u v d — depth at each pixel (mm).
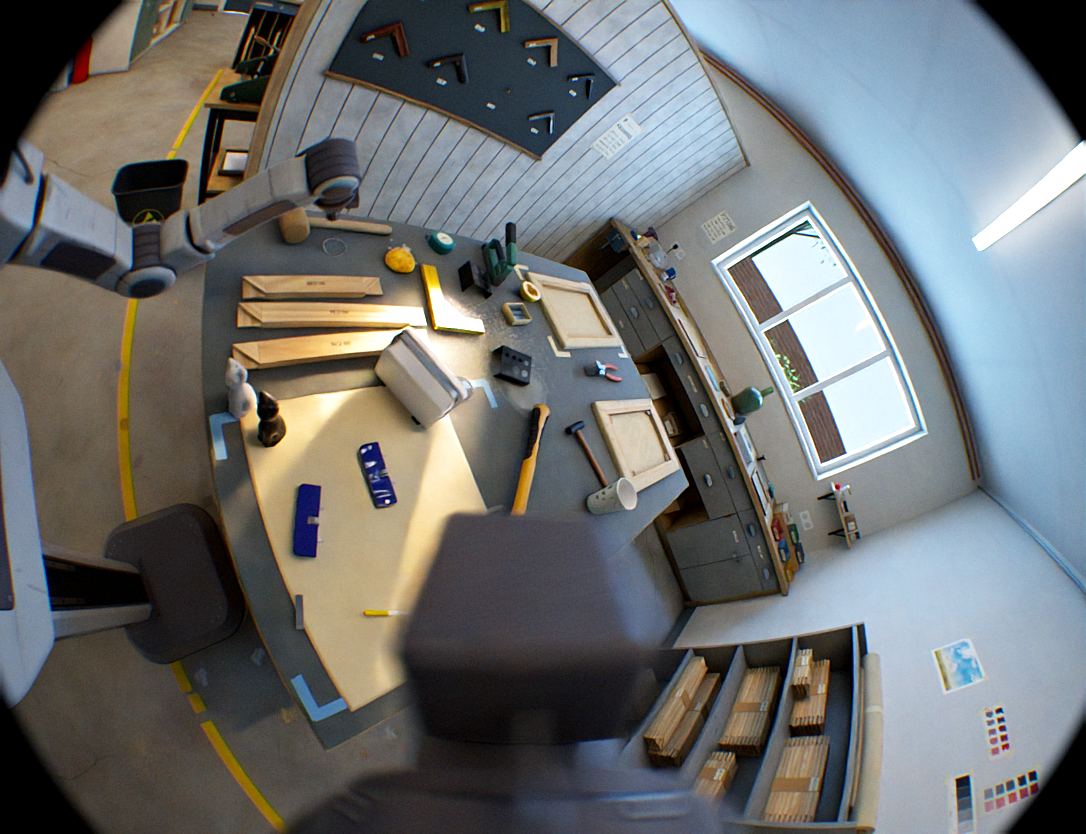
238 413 391
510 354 828
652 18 795
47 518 319
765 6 695
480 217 1889
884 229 1505
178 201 742
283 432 428
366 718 358
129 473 642
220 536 745
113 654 378
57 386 422
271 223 518
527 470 725
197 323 967
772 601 2016
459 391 571
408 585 499
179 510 636
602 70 1070
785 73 1173
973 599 748
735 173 2130
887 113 672
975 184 443
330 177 282
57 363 422
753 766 855
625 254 2431
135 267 197
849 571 1748
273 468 418
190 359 922
